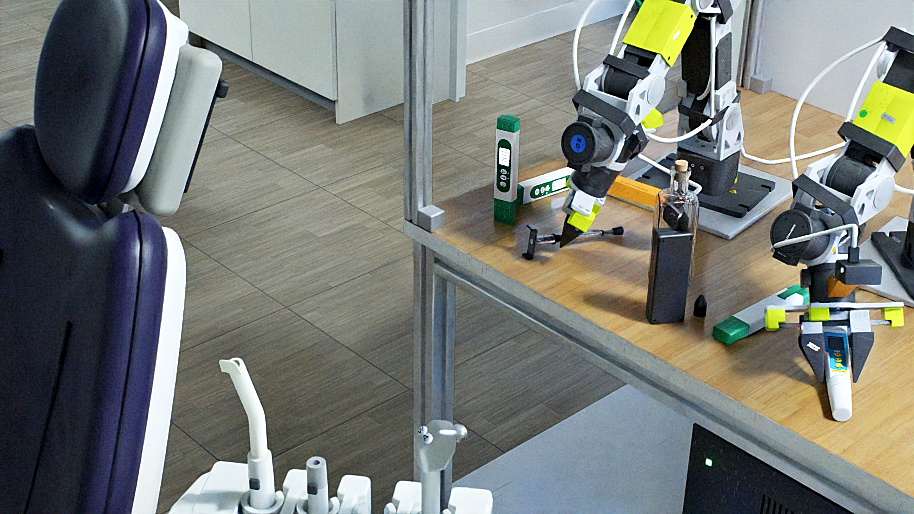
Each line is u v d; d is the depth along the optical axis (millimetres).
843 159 1692
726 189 2099
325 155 4030
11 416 1387
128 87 1224
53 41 1326
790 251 1645
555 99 4417
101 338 1218
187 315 3258
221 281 3397
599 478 2380
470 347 3158
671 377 1728
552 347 3163
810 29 2390
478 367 3088
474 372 3070
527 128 4218
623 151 1870
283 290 3364
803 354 1698
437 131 4189
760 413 1634
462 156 4039
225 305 3300
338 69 4137
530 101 4400
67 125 1319
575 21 4975
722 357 1737
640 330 1789
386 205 3762
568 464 2412
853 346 1667
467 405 2961
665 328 1794
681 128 2081
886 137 1667
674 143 2292
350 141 4117
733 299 1860
